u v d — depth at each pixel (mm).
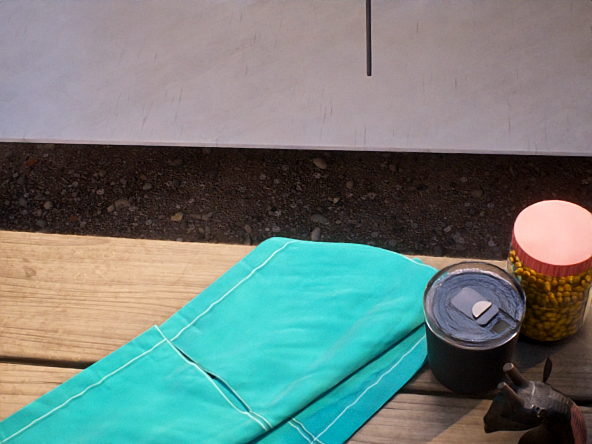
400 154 2298
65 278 1165
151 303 1138
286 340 1081
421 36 2180
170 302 1138
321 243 1179
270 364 1067
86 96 2116
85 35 2234
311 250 1168
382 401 1046
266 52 2172
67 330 1121
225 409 1040
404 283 1113
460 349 973
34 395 1073
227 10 2263
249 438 1014
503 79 2088
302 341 1082
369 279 1128
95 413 1051
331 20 2225
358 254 1159
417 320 1085
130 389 1068
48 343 1112
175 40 2210
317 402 1049
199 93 2105
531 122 2010
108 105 2096
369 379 1063
